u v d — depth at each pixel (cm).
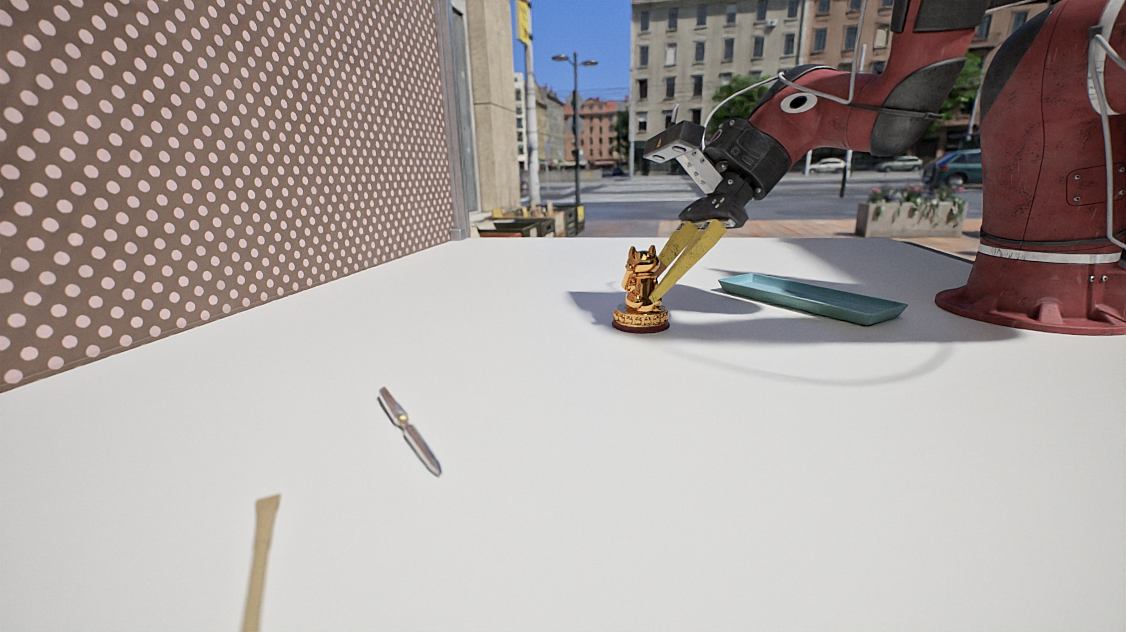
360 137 108.8
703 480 33.6
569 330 65.8
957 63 49.1
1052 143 57.7
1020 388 45.7
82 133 57.4
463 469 35.6
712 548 27.6
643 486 33.1
